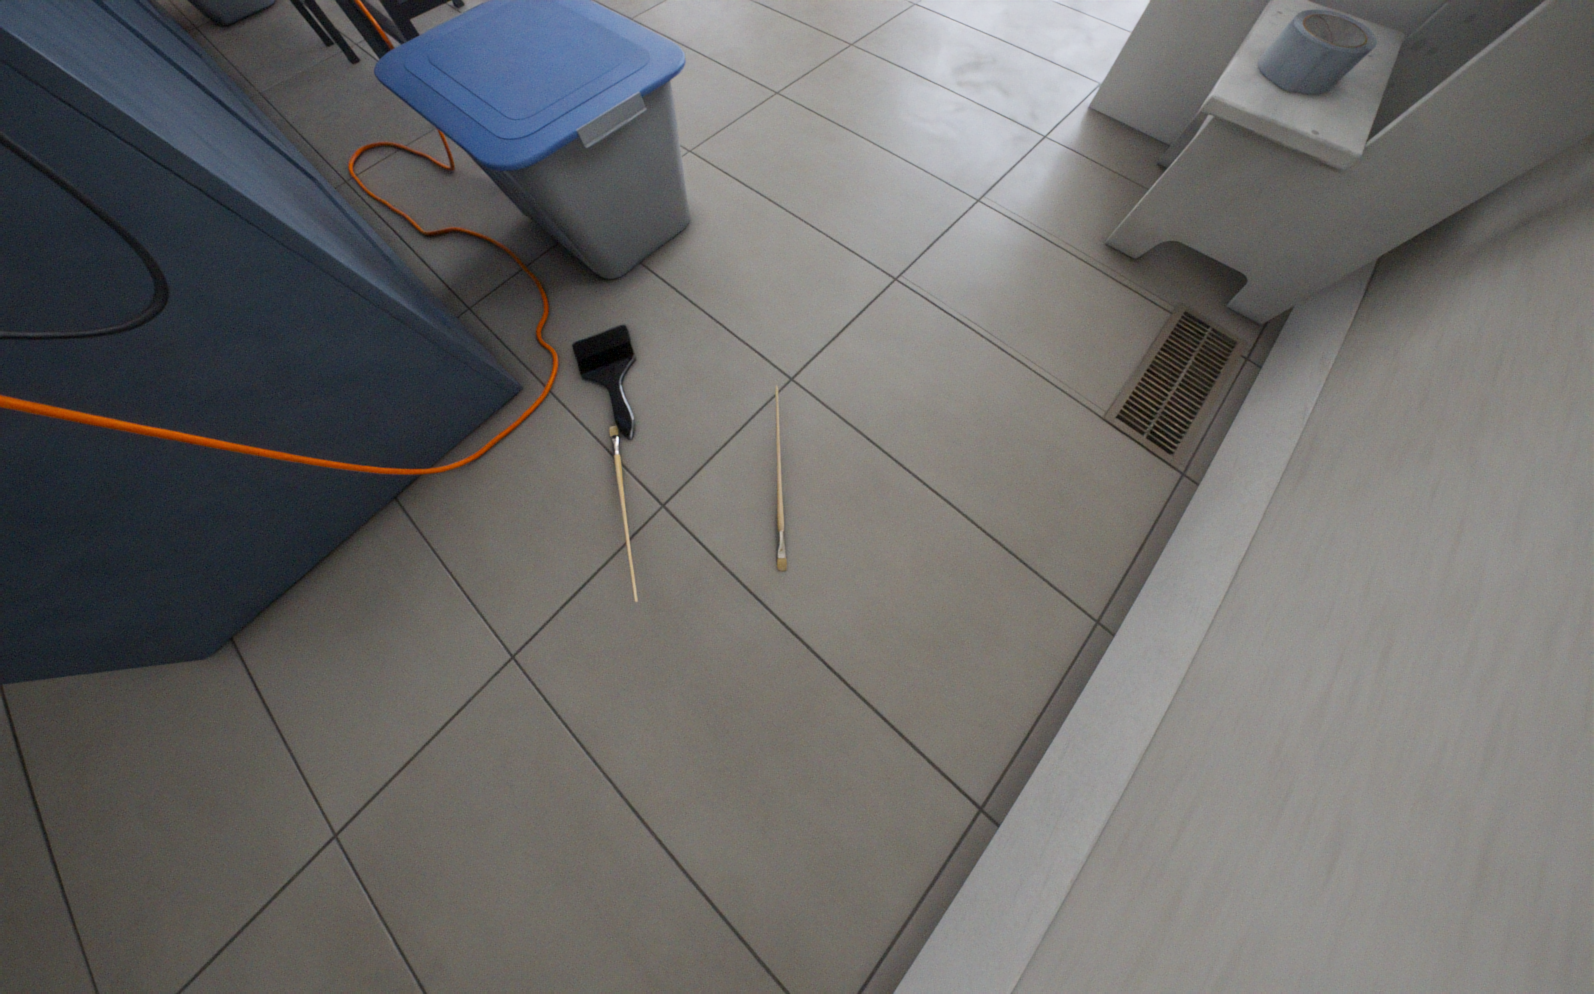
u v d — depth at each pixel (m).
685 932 0.409
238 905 0.415
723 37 0.970
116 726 0.475
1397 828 0.213
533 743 0.470
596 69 0.495
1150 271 0.701
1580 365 0.284
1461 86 0.383
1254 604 0.382
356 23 0.764
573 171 0.509
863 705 0.482
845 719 0.477
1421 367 0.399
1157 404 0.610
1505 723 0.206
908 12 1.002
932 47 0.945
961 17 0.992
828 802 0.448
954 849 0.432
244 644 0.508
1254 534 0.439
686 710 0.482
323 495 0.491
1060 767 0.428
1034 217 0.747
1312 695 0.291
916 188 0.775
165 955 0.400
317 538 0.518
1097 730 0.423
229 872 0.425
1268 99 0.480
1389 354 0.445
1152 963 0.259
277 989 0.391
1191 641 0.409
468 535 0.556
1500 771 0.197
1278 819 0.258
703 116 0.861
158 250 0.283
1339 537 0.355
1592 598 0.209
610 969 0.399
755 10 1.013
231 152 0.405
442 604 0.525
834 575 0.533
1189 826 0.298
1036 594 0.521
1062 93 0.880
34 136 0.222
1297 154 0.490
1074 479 0.573
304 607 0.524
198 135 0.358
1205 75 0.712
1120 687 0.438
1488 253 0.420
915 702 0.482
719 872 0.427
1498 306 0.370
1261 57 0.502
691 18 1.005
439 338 0.484
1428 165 0.432
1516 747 0.198
